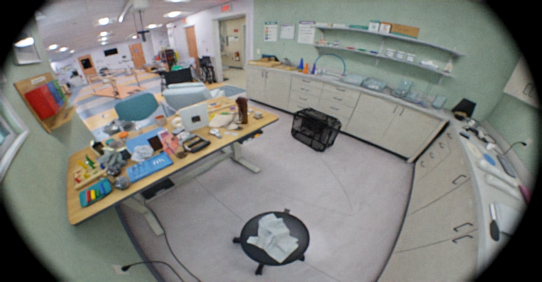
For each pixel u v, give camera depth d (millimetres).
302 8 1849
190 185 1457
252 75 2730
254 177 1588
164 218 1117
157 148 857
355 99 1820
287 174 1630
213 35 3378
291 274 786
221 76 4334
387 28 1249
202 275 746
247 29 2697
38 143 487
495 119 874
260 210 1267
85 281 214
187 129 1017
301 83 2205
